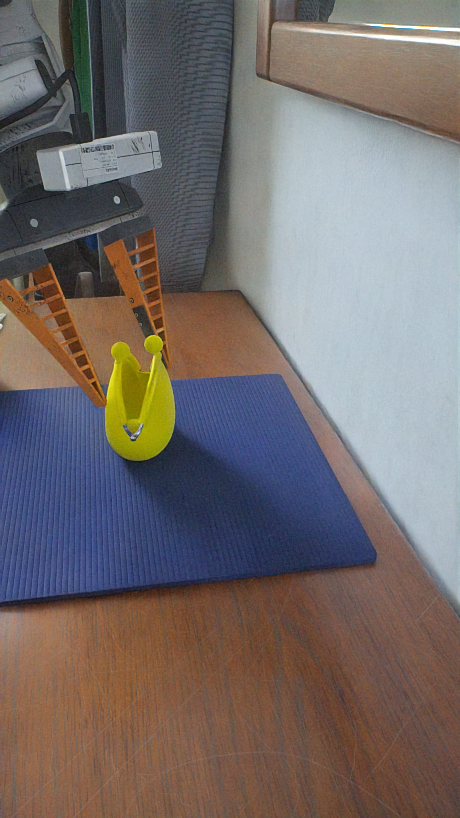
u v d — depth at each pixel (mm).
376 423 525
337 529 461
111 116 912
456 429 410
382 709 347
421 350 444
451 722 341
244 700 349
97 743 327
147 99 824
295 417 589
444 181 398
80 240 1882
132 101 829
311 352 659
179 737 331
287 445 550
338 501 488
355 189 523
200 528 459
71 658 369
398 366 479
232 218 931
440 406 427
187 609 402
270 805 303
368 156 495
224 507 479
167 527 459
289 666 368
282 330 748
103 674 361
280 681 360
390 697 353
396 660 373
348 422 581
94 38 863
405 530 492
